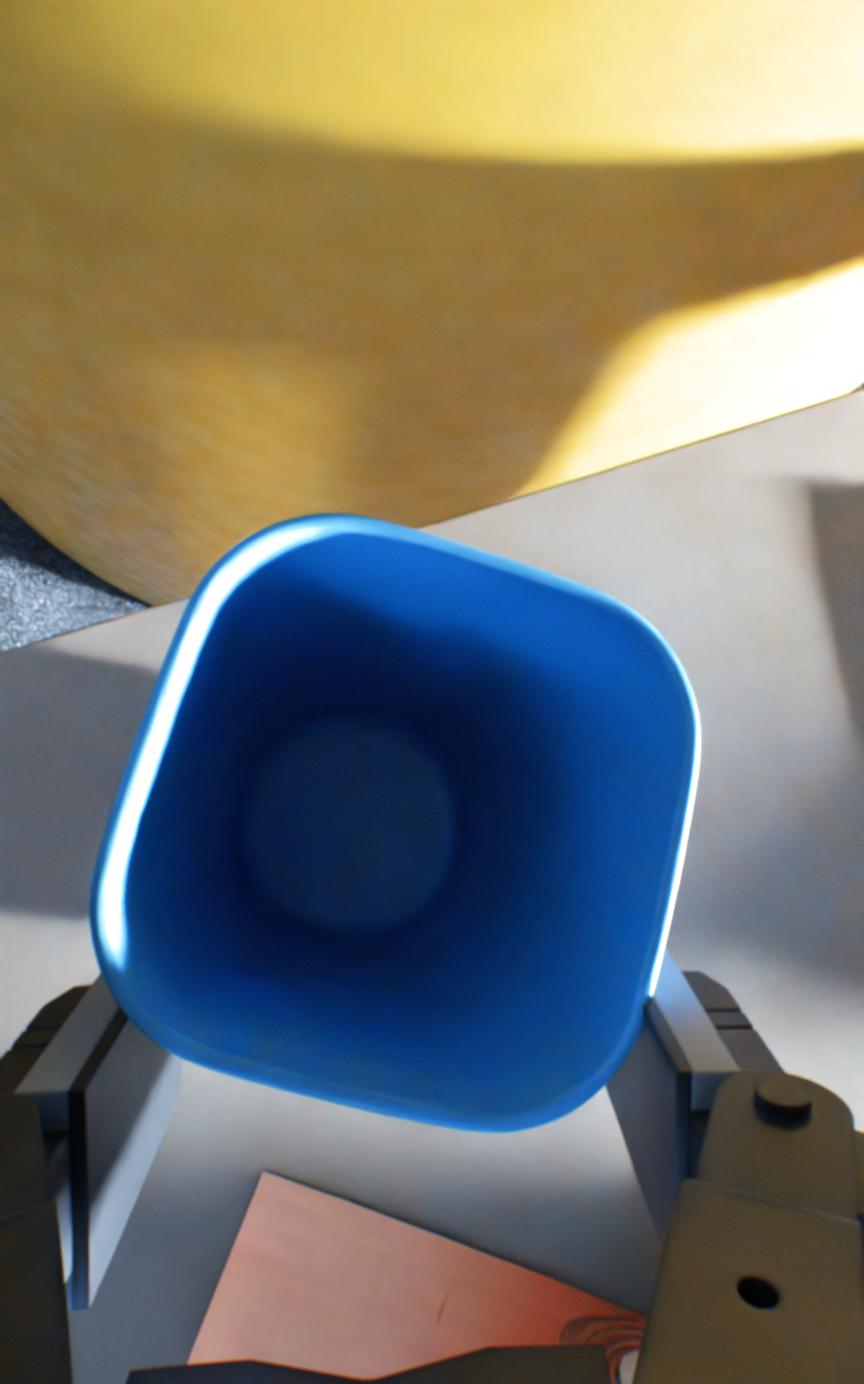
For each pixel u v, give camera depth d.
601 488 0.233
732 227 0.326
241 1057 0.104
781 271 0.362
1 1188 0.081
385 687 0.184
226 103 0.277
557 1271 0.200
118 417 0.519
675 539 0.234
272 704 0.176
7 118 0.310
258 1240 0.191
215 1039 0.107
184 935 0.132
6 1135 0.087
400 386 0.425
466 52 0.250
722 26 0.243
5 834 0.196
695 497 0.237
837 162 0.302
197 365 0.434
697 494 0.237
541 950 0.143
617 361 0.412
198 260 0.354
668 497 0.235
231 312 0.384
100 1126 0.101
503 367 0.408
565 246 0.327
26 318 0.444
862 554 0.242
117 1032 0.107
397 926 0.201
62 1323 0.061
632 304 0.367
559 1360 0.066
